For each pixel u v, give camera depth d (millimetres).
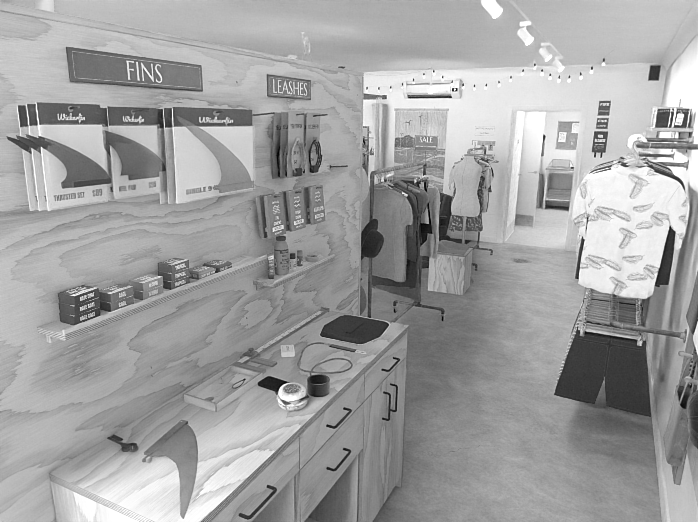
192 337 1921
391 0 3473
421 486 2776
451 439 3189
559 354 4375
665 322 3550
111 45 1473
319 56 6580
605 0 3403
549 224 9954
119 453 1549
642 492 2750
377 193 3892
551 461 2993
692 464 2036
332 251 2821
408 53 6188
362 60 6965
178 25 4498
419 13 3882
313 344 2317
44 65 1312
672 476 2523
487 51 5933
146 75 1584
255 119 2091
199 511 1324
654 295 4500
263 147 2160
